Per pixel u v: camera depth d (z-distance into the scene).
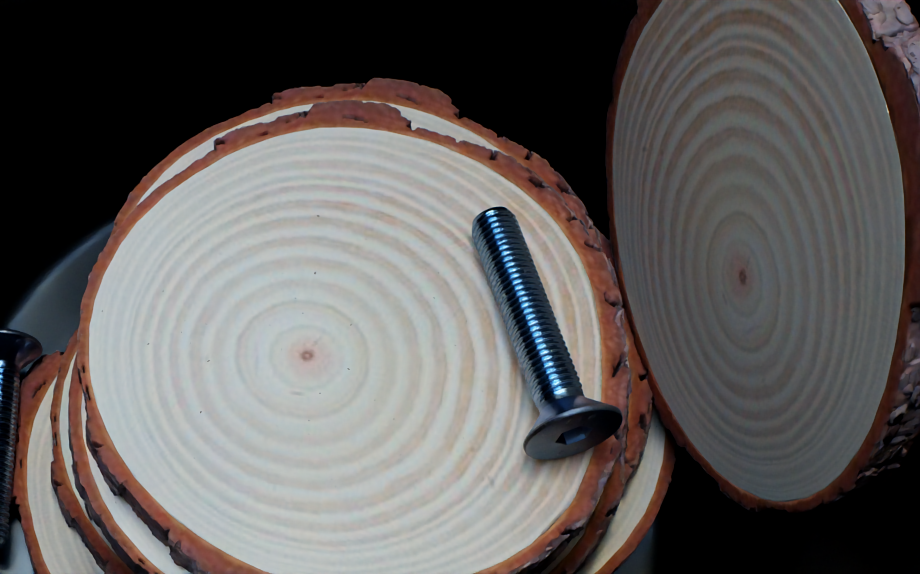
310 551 0.365
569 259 0.388
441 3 0.435
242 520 0.367
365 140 0.399
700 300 0.382
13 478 0.456
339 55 0.460
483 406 0.376
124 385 0.378
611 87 0.429
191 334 0.382
